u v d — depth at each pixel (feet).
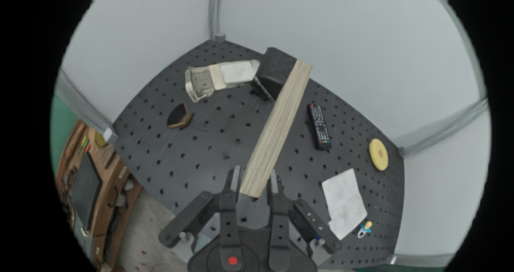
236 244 0.188
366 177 1.250
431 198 0.756
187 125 0.978
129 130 0.782
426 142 1.179
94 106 0.416
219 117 1.106
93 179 0.589
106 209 0.723
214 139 1.013
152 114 0.925
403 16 0.454
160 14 0.631
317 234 0.247
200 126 1.024
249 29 1.413
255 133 1.131
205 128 1.029
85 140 0.699
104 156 0.839
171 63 1.233
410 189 1.256
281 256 0.174
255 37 1.496
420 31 0.422
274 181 0.408
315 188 1.051
